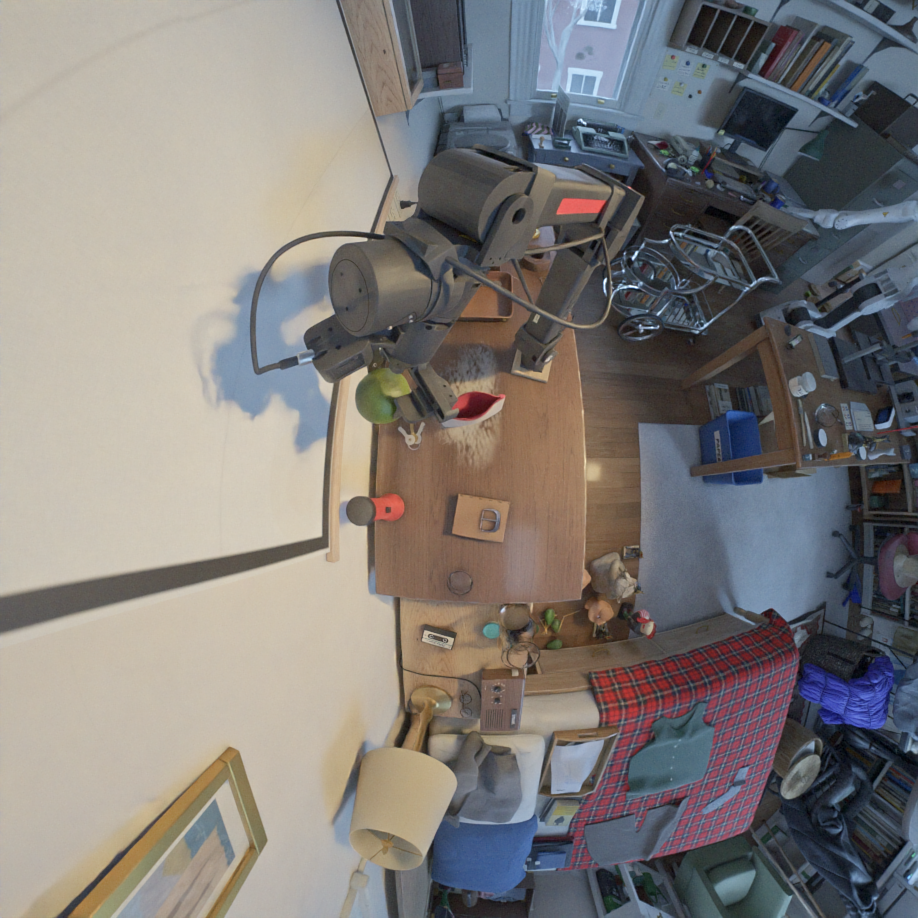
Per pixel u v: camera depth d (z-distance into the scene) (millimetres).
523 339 525
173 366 157
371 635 607
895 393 484
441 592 595
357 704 460
